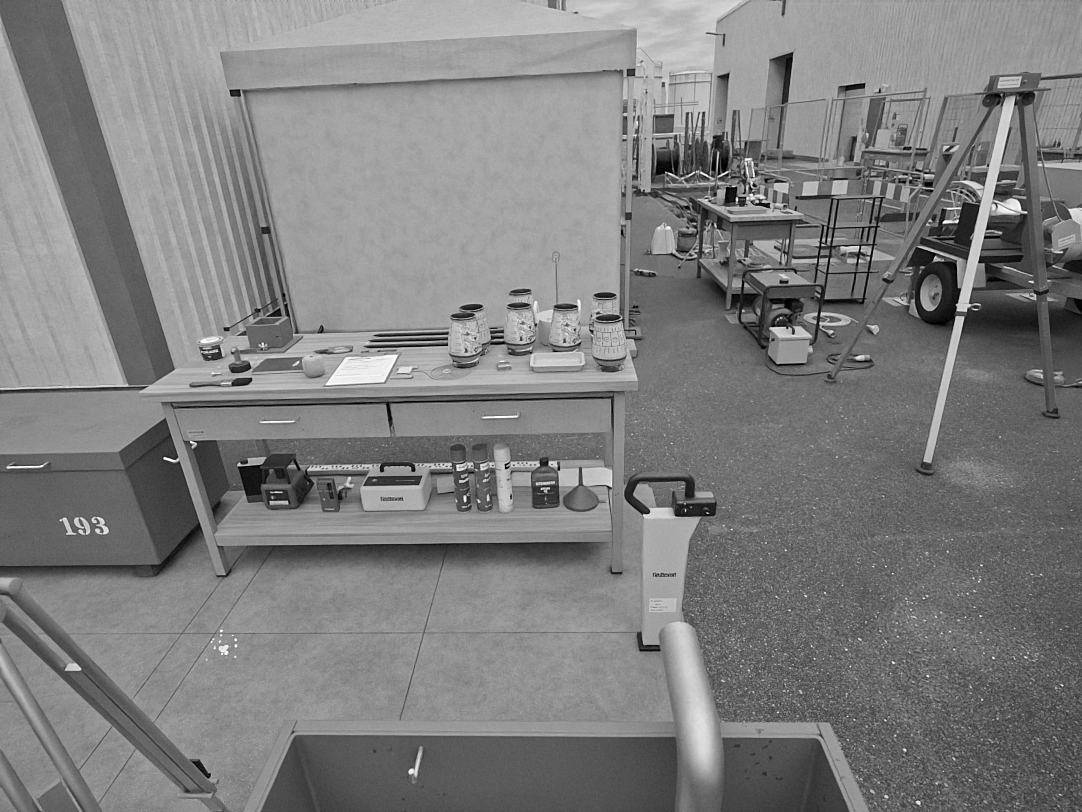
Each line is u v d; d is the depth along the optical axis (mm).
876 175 16195
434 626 2277
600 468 2836
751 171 6021
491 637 2216
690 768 768
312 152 4804
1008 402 3785
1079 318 5194
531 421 2215
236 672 2120
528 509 2570
